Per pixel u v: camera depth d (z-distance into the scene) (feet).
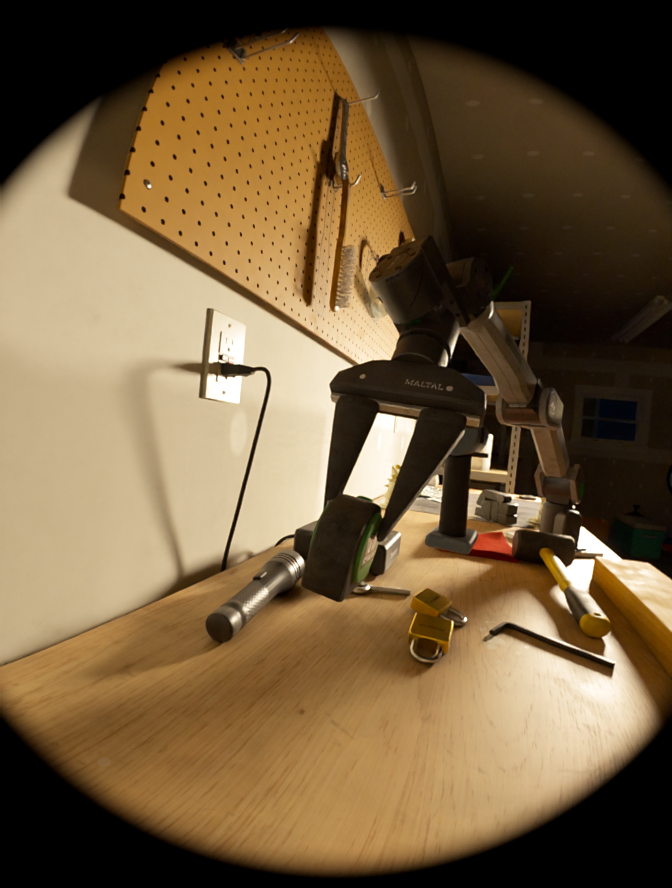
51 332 0.949
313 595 1.478
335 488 0.980
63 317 0.975
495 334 1.517
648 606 1.239
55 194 0.876
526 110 4.925
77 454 1.068
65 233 0.932
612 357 16.222
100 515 1.160
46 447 0.976
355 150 2.571
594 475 16.592
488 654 1.130
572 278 10.524
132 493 1.273
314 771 0.655
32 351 0.908
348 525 0.818
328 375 2.744
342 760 0.688
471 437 1.437
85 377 1.065
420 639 1.143
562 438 2.219
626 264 9.079
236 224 1.502
